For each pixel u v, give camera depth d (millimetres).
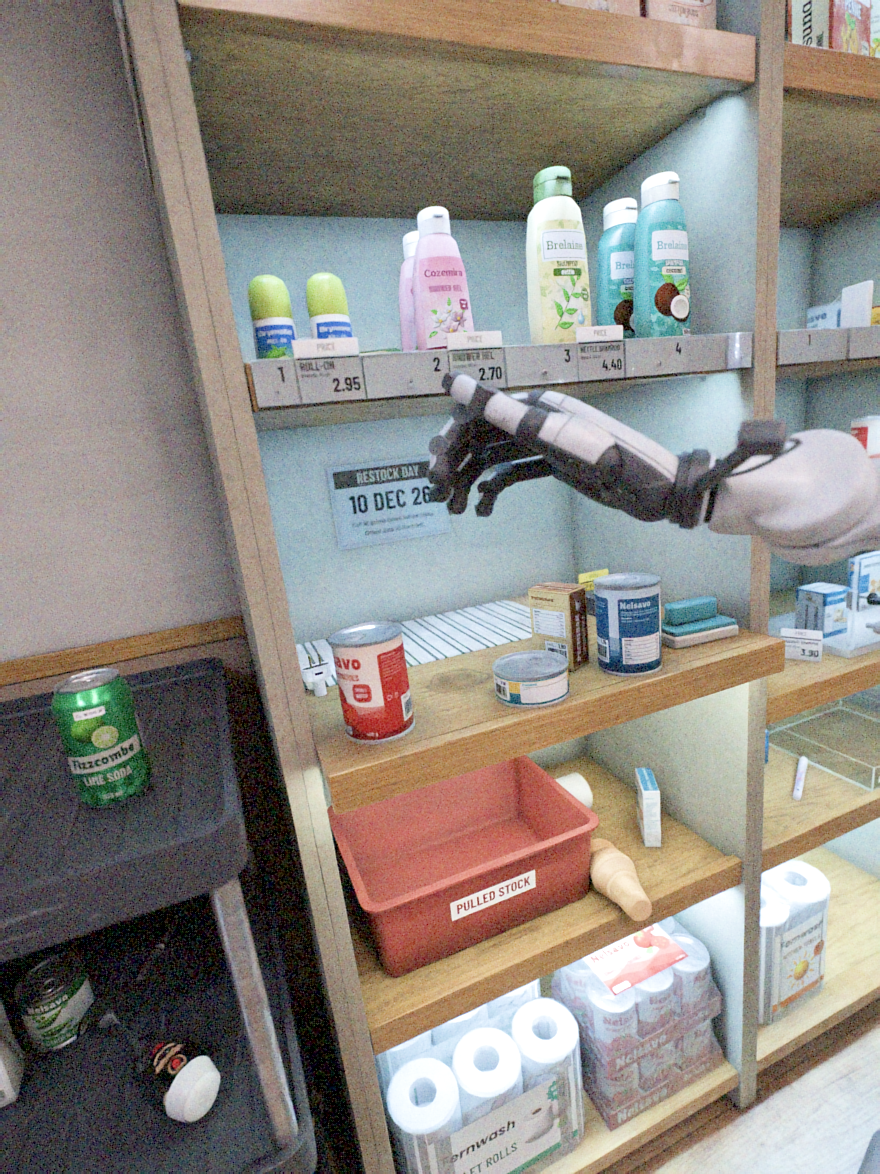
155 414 859
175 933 853
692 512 460
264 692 645
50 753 683
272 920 824
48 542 840
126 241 806
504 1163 856
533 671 649
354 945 833
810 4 756
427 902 754
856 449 410
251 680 980
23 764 662
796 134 796
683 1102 960
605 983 939
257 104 592
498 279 989
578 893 858
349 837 966
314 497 946
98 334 815
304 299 884
